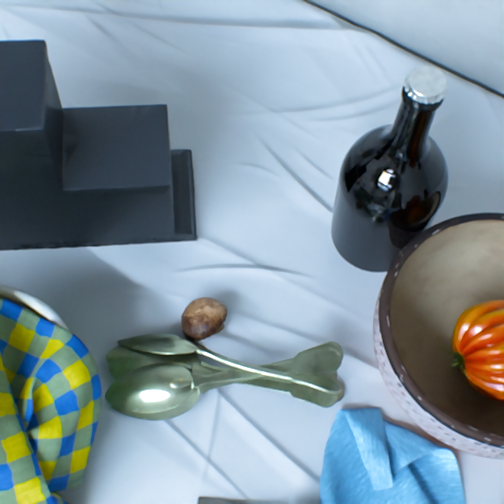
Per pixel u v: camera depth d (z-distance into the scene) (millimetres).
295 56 1007
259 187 936
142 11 1033
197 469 802
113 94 981
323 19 1020
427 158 764
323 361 811
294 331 865
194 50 1012
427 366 840
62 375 744
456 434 740
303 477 802
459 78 991
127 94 981
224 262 895
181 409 814
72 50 1004
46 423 731
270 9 1028
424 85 687
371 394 840
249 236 910
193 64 1003
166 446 811
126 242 894
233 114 975
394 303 841
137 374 814
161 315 868
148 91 983
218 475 801
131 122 826
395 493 795
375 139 777
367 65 1000
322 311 876
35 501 706
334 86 992
